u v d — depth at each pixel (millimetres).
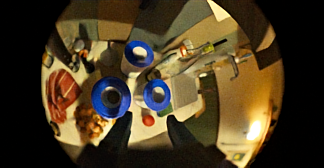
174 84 439
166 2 135
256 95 418
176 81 463
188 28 255
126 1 106
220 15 141
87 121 123
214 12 139
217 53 326
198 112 899
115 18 154
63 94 78
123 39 276
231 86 853
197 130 1272
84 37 152
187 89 526
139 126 268
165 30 268
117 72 269
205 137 1064
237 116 662
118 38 260
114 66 264
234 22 142
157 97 268
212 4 107
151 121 246
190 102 517
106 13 117
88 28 127
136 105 290
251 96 505
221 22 177
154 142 1071
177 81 470
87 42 178
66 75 99
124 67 232
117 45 286
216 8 117
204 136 1091
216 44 123
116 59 262
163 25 239
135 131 249
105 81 129
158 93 270
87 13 68
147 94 191
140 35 278
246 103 569
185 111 488
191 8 152
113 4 97
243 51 458
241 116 594
